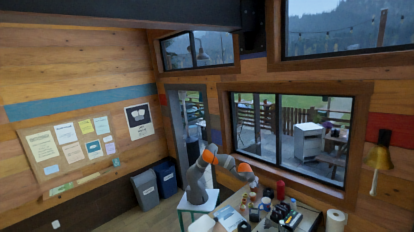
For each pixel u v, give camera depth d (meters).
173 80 3.063
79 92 2.768
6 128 2.322
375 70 1.210
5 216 2.425
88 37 2.747
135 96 3.318
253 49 1.815
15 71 2.307
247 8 1.586
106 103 3.026
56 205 2.771
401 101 1.159
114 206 3.340
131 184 3.494
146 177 3.383
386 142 1.257
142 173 3.434
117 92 3.113
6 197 2.407
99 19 0.908
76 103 2.761
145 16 1.052
